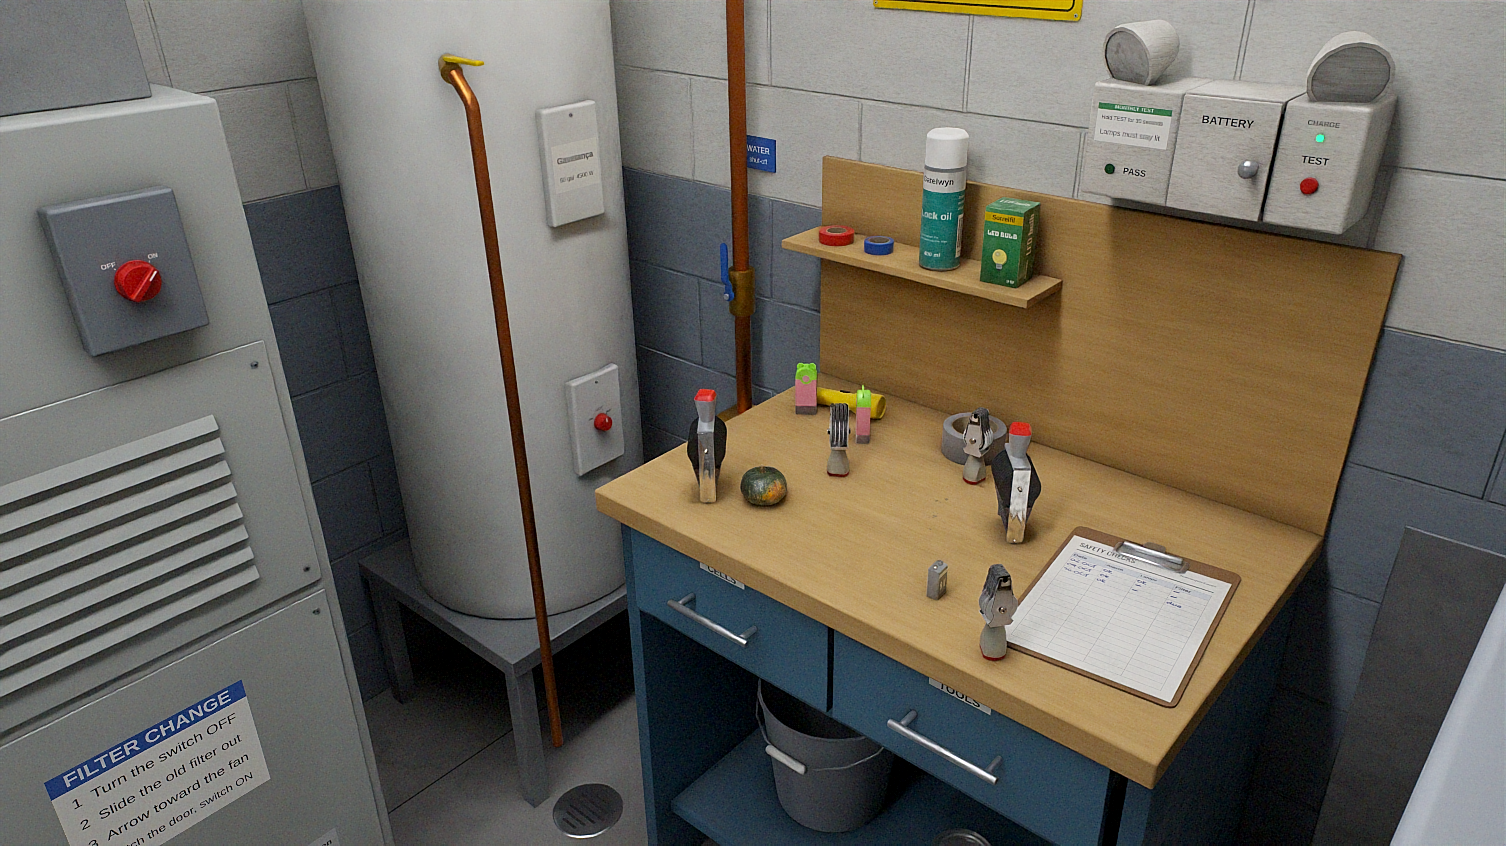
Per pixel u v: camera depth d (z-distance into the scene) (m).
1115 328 1.659
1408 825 0.140
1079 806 1.301
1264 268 1.484
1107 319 1.663
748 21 1.932
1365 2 1.316
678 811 2.064
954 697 1.375
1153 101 1.409
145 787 1.561
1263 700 1.646
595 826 2.251
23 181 1.238
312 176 2.127
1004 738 1.343
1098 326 1.677
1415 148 1.336
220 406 1.478
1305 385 1.505
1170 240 1.555
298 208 2.125
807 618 1.512
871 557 1.532
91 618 1.431
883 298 1.934
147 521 1.447
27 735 1.418
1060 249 1.672
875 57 1.786
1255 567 1.500
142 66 1.348
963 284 1.677
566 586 2.218
